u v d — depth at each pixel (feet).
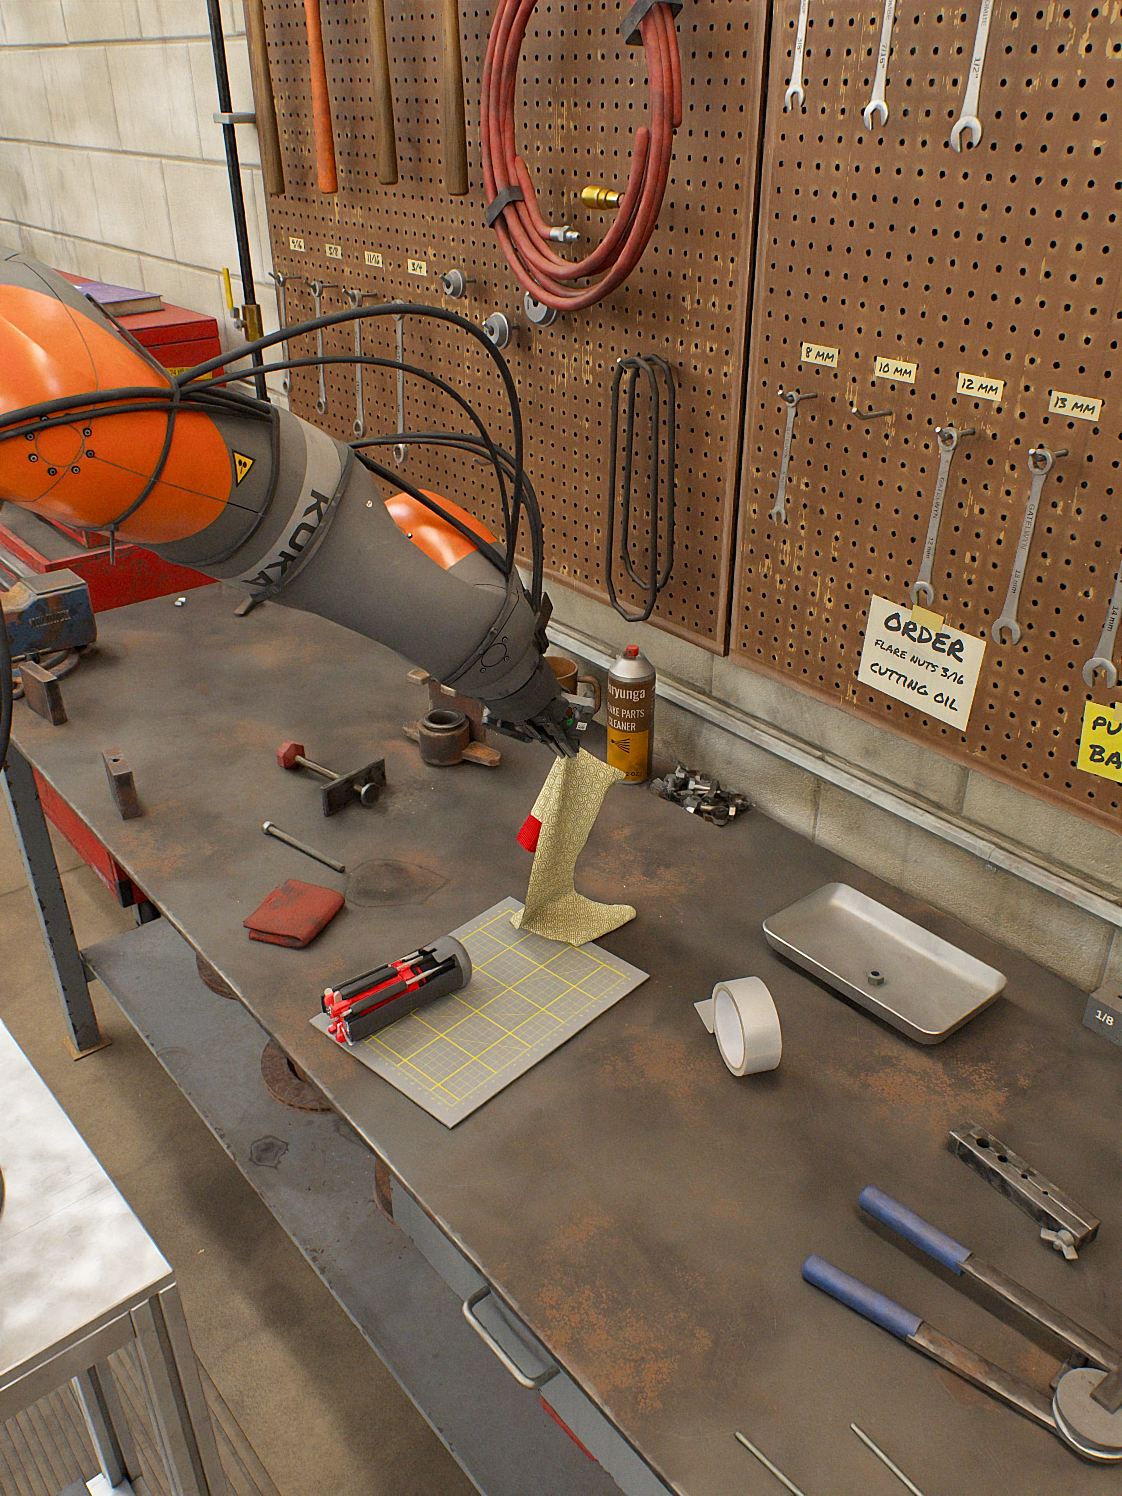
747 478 4.811
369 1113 3.837
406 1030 4.149
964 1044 4.100
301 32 6.237
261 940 4.590
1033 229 3.604
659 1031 4.161
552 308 4.971
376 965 4.474
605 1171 3.632
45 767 5.758
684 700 5.564
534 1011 4.231
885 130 3.874
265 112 6.445
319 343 6.809
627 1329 3.175
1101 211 3.436
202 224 7.965
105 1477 5.291
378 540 2.984
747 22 4.146
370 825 5.305
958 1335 3.158
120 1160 7.450
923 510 4.217
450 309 5.994
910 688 4.506
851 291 4.163
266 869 5.016
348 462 2.939
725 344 4.679
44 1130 3.646
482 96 4.930
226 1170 7.379
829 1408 2.986
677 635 5.441
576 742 4.200
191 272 8.323
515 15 4.691
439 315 2.688
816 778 5.166
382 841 5.195
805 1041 4.116
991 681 4.222
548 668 3.848
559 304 4.914
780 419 4.585
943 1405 2.993
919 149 3.805
